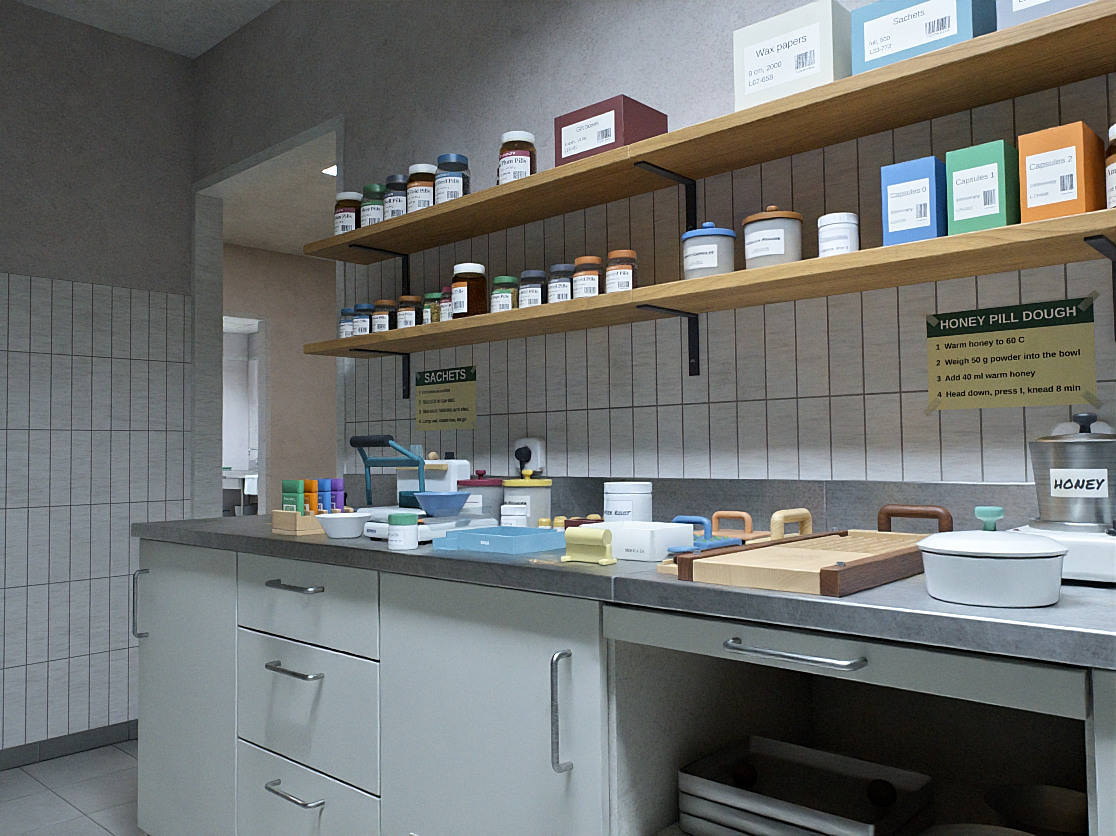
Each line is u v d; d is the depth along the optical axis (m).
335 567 1.683
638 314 1.894
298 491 1.889
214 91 3.436
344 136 2.819
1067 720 1.383
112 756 3.104
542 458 2.190
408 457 2.036
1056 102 1.440
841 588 1.012
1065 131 1.268
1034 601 0.926
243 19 3.243
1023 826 1.177
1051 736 1.398
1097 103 1.400
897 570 1.132
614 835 1.239
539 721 1.314
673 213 1.950
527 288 2.034
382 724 1.573
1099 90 1.398
